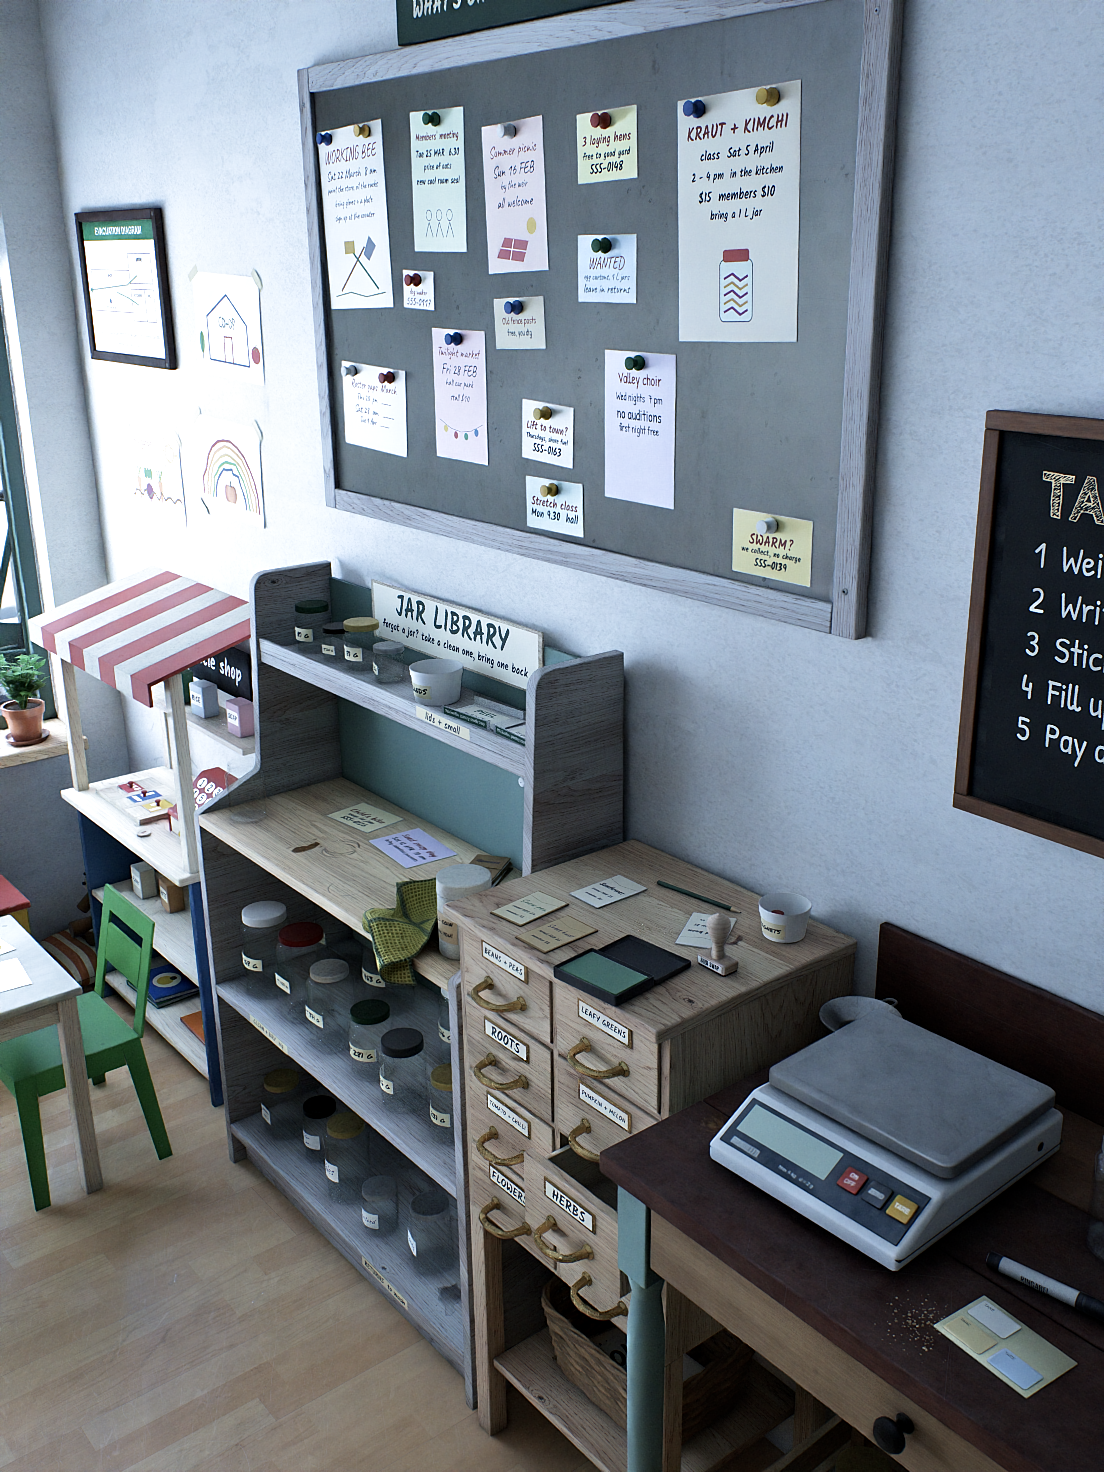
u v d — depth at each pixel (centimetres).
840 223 165.6
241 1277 266.3
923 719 173.5
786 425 178.7
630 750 219.7
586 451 210.3
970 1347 130.8
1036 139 145.8
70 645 312.5
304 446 279.4
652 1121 174.7
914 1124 148.5
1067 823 158.8
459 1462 225.1
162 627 308.3
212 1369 244.5
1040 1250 143.5
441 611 248.1
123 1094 324.6
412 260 234.6
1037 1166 156.5
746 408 183.4
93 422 362.5
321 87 242.9
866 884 186.9
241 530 309.3
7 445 362.5
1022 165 147.6
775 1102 156.5
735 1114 157.4
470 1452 227.0
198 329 304.0
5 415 360.3
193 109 285.1
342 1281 264.9
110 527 368.9
